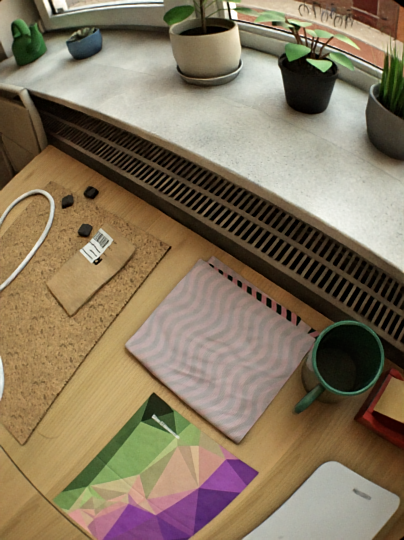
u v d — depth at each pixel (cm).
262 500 34.3
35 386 43.6
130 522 33.8
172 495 35.7
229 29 45.0
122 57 59.3
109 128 70.6
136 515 34.4
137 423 40.5
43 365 45.0
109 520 33.9
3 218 59.1
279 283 54.4
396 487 30.9
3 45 75.9
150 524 33.6
